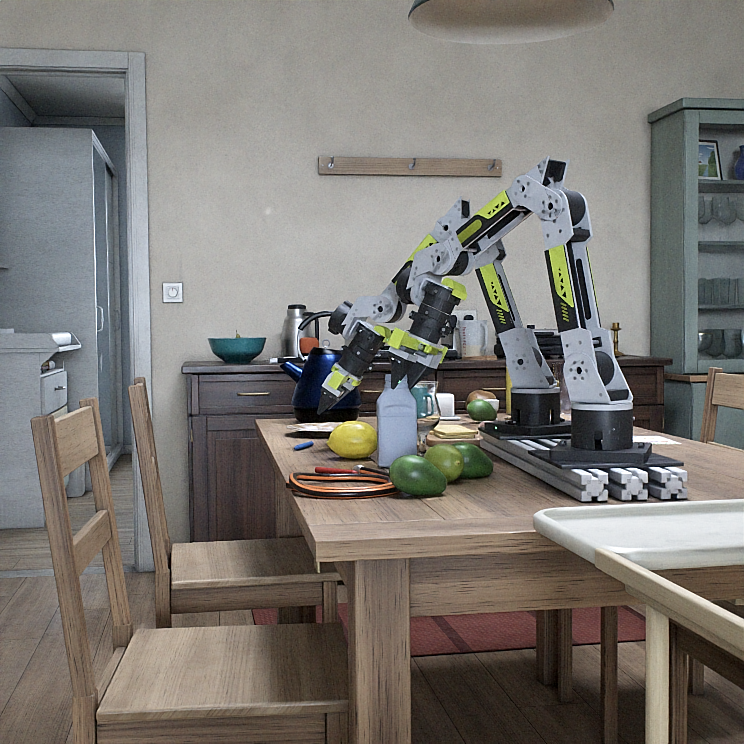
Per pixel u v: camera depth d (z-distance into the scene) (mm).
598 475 1464
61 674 2992
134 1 4125
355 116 4286
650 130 4492
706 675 2930
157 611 2210
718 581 1354
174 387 4220
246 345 3927
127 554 4554
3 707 2737
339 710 1502
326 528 1297
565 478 1560
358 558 1233
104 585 4014
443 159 4337
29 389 5150
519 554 1309
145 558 4221
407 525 1311
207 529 3817
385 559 1269
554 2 2054
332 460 1942
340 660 1679
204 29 4173
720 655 1804
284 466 1867
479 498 1507
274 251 4259
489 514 1381
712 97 4530
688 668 2798
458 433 2144
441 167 4337
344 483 1661
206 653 1721
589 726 2569
